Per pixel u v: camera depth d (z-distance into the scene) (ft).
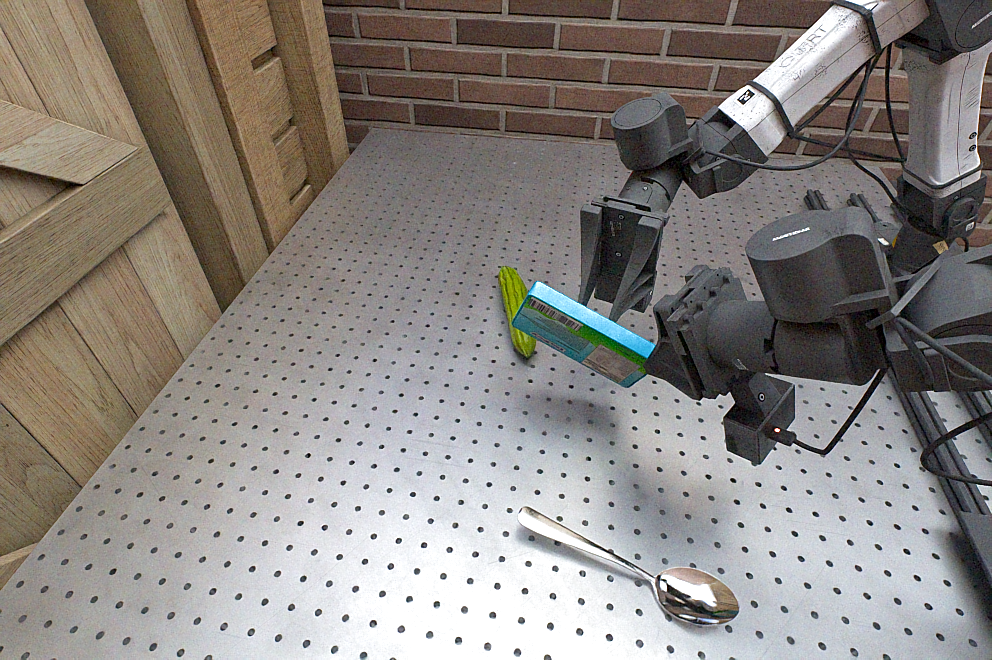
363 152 3.722
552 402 2.126
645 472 1.898
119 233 2.484
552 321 1.862
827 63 1.792
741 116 1.903
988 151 3.722
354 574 1.642
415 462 1.928
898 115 3.679
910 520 1.767
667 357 1.676
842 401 2.129
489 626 1.536
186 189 2.851
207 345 2.357
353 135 4.544
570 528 1.748
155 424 2.050
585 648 1.495
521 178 3.451
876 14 1.699
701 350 1.452
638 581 1.634
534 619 1.549
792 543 1.712
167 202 2.749
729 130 1.917
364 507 1.802
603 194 3.303
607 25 3.647
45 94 2.138
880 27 1.730
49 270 2.173
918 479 1.877
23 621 1.546
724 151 1.918
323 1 3.883
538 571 1.648
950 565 1.661
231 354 2.318
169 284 2.938
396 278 2.700
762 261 1.151
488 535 1.731
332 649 1.504
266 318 2.499
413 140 3.860
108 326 2.579
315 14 3.505
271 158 3.226
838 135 3.834
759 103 1.865
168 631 1.527
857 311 1.126
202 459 1.937
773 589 1.609
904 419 2.065
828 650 1.491
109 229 2.428
